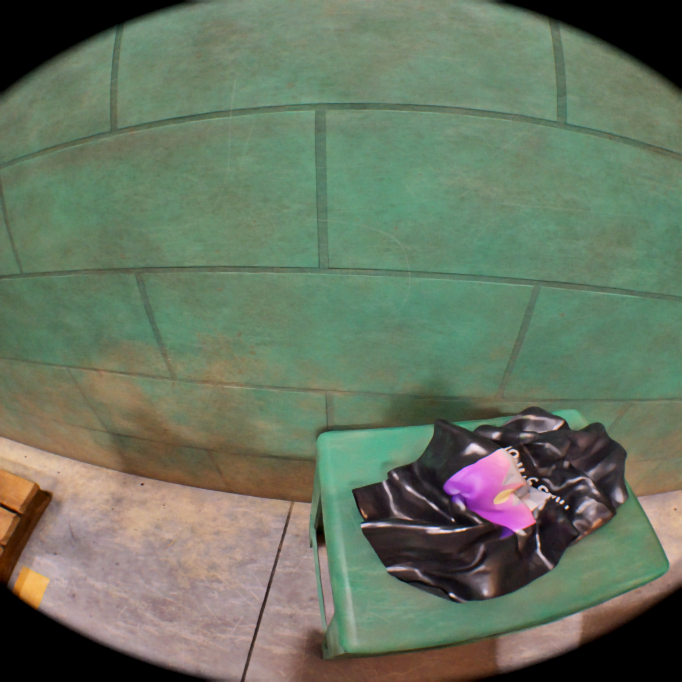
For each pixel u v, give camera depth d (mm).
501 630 179
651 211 301
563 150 281
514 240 352
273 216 364
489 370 462
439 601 212
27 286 451
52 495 690
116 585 503
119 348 507
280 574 582
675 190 278
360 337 450
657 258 334
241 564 598
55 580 471
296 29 223
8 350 554
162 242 392
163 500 730
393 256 380
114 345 504
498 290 391
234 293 428
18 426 752
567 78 225
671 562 475
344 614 206
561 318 402
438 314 418
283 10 204
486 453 274
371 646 175
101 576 515
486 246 360
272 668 366
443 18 200
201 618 465
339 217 358
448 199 334
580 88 230
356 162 319
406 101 273
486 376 469
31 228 387
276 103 283
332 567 252
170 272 417
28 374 589
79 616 399
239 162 327
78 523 632
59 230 388
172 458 694
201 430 610
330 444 372
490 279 384
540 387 472
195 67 254
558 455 301
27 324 502
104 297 450
